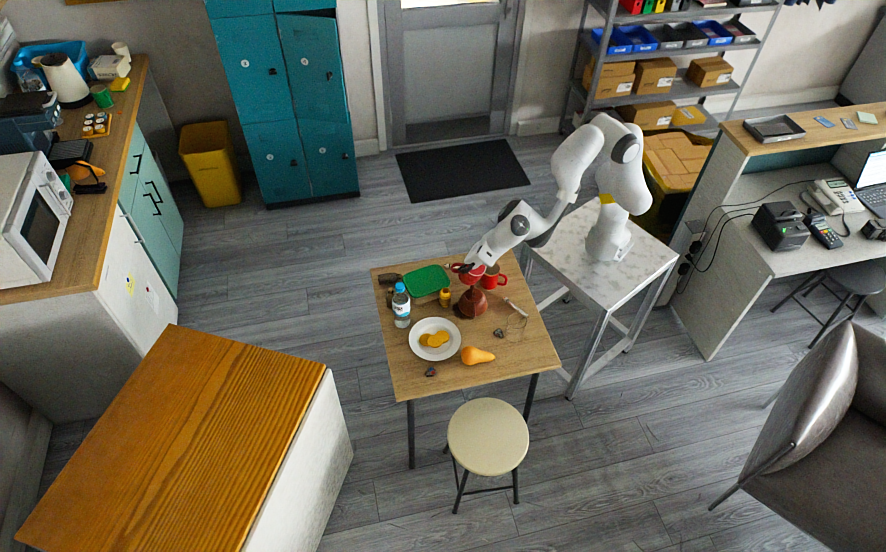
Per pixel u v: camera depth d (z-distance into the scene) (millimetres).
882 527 1836
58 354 2142
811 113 2486
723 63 3738
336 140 3152
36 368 2172
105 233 2078
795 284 3185
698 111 4076
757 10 3307
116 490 1564
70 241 2040
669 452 2496
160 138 3351
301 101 2894
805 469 1975
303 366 1852
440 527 2261
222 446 1661
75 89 2566
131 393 1765
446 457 2458
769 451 1921
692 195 2698
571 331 2926
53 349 2113
